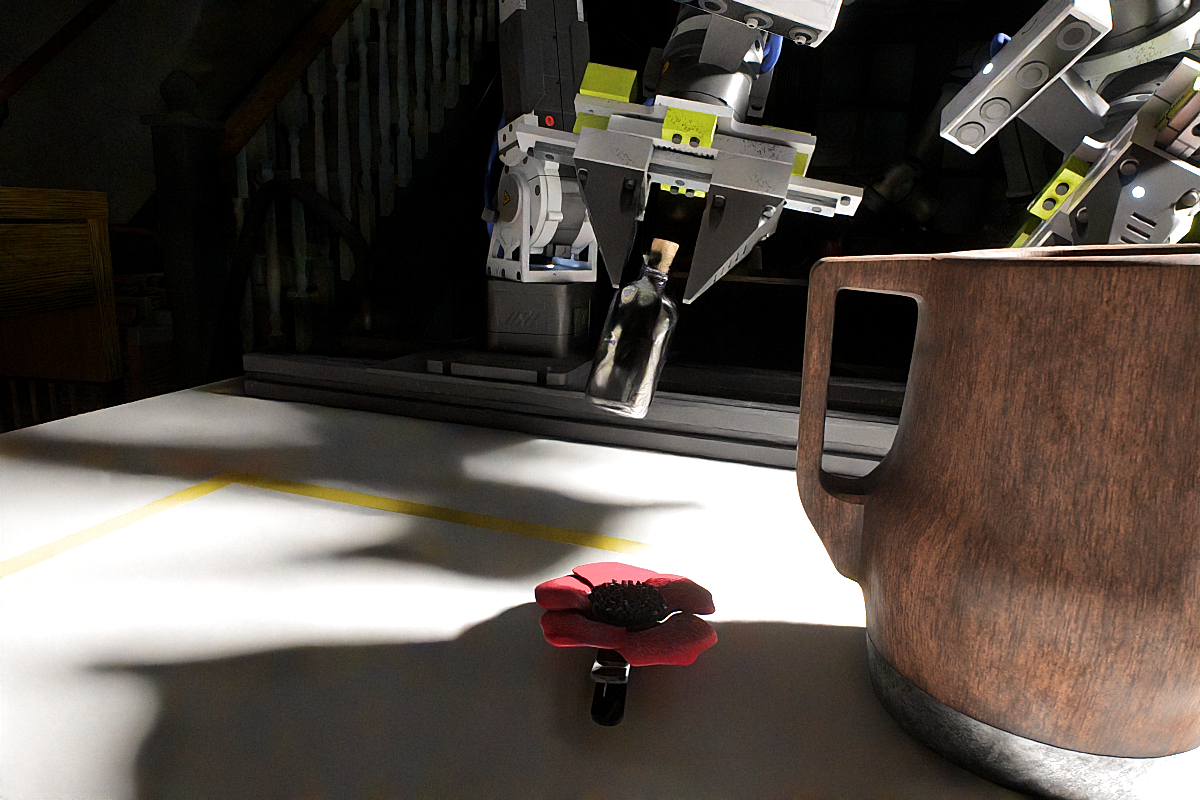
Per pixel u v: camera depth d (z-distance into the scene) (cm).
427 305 270.8
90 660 30.2
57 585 35.9
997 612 23.3
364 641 32.3
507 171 67.6
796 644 33.5
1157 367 21.1
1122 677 22.2
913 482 26.4
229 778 24.3
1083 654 22.3
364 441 60.0
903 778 25.5
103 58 261.5
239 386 76.3
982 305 23.8
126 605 34.4
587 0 375.1
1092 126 39.8
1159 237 32.5
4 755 24.9
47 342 119.3
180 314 178.5
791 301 531.0
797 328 534.5
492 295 68.1
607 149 43.2
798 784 25.1
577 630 29.3
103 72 262.1
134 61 272.3
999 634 23.4
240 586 36.5
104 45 261.3
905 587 25.9
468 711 28.0
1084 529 22.1
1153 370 21.1
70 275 111.4
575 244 68.2
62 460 52.9
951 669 25.0
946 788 25.2
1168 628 21.6
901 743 27.3
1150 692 22.2
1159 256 20.9
